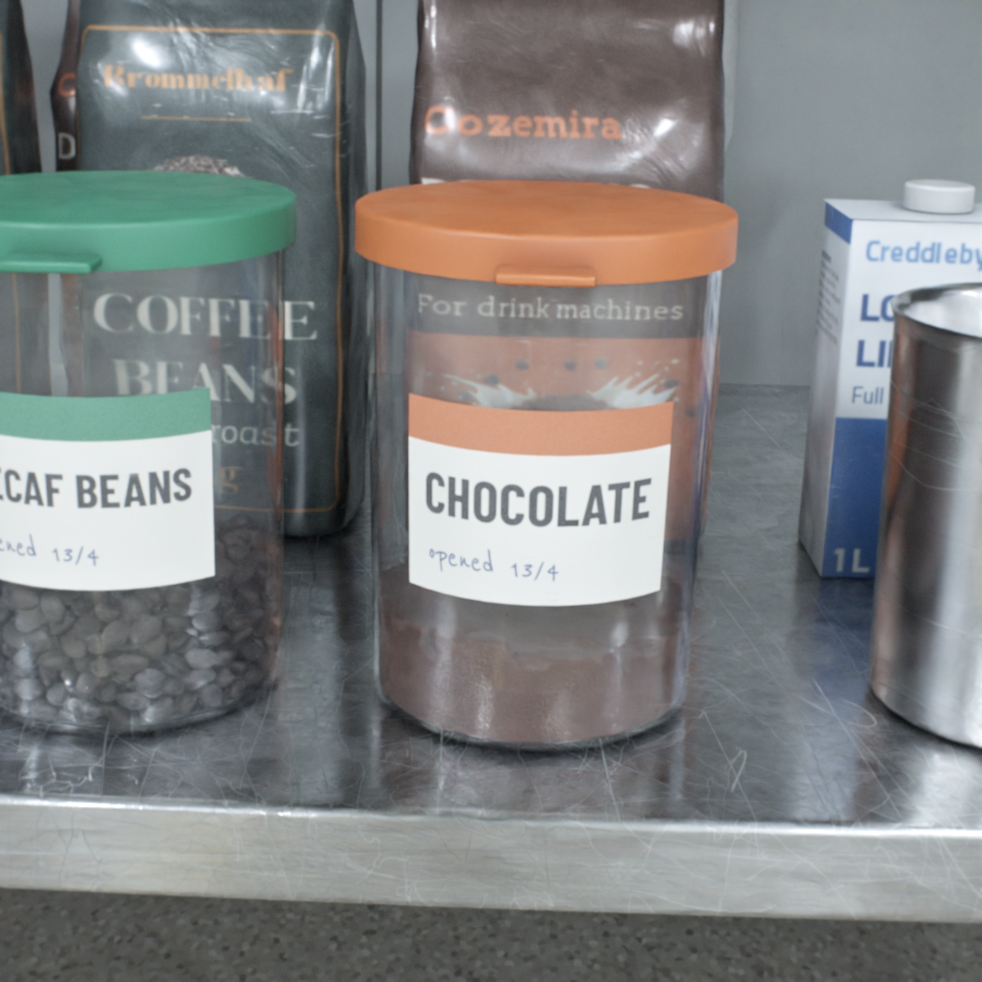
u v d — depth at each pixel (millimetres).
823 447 759
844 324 727
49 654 589
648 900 554
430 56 739
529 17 743
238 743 591
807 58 1097
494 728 586
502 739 587
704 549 799
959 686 590
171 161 743
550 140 726
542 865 551
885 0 1084
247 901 888
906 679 609
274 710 618
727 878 551
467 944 855
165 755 581
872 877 549
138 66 735
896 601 609
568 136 725
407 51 1104
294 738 596
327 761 580
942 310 642
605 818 547
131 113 739
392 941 856
